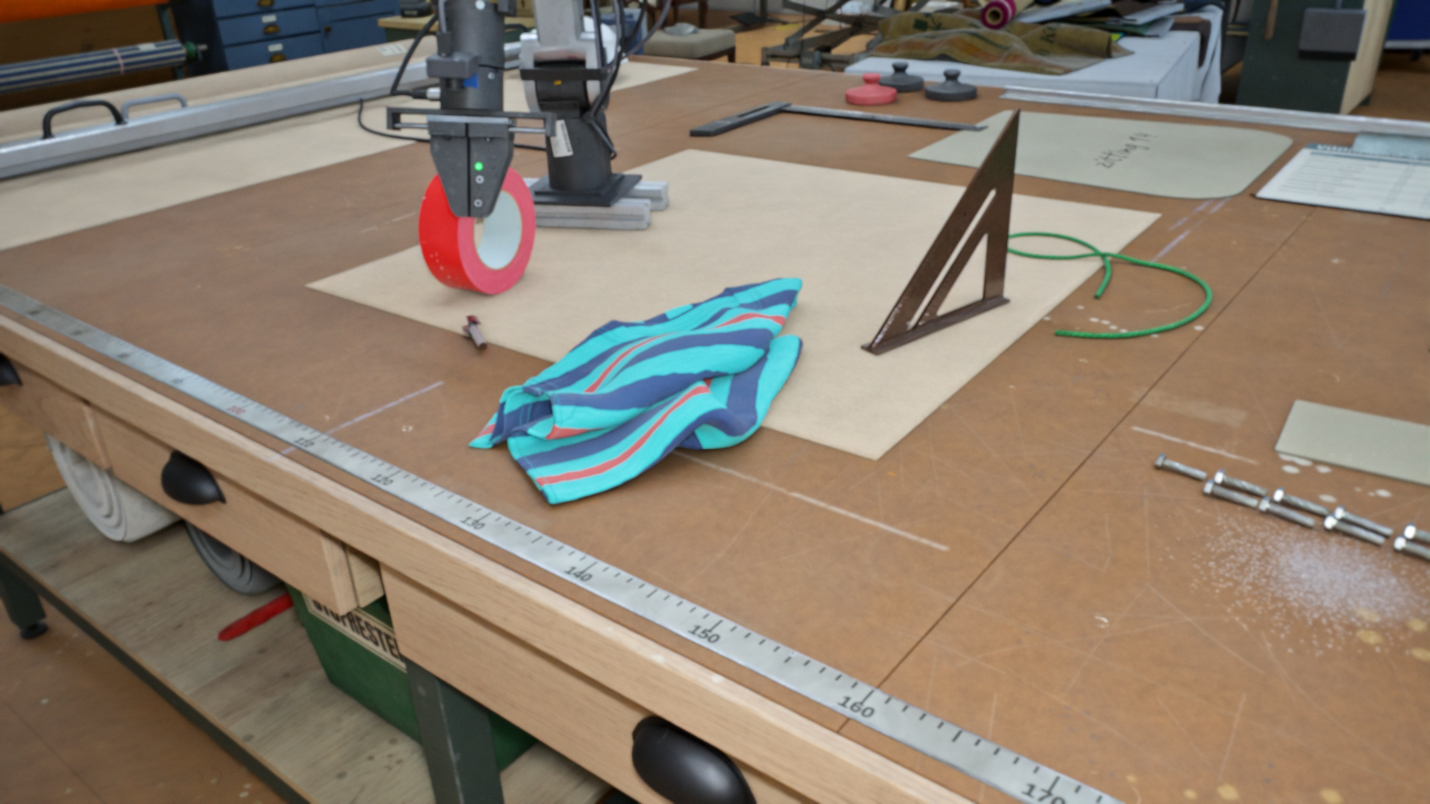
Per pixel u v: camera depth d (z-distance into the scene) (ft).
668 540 2.262
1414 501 2.270
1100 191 4.393
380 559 2.471
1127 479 2.399
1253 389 2.762
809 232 4.067
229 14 17.813
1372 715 1.727
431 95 3.137
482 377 3.035
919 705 1.792
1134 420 2.642
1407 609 1.957
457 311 3.492
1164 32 11.257
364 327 3.413
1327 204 4.062
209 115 5.747
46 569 5.924
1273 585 2.037
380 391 2.982
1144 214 4.084
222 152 5.722
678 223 4.242
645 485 2.467
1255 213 4.048
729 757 2.168
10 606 6.657
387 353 3.218
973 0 12.214
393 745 4.606
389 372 3.094
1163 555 2.138
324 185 5.030
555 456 2.559
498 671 2.650
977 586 2.075
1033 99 5.975
